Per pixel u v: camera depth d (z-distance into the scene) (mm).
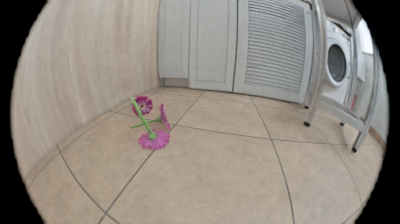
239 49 651
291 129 370
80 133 285
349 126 350
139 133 333
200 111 498
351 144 199
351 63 301
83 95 317
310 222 71
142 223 111
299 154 245
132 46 535
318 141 282
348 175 97
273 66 635
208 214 140
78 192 108
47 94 139
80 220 58
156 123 394
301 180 168
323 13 135
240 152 276
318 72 285
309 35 429
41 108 115
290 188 160
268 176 200
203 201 162
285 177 188
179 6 595
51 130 165
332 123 406
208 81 808
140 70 662
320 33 205
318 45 389
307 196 126
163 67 834
